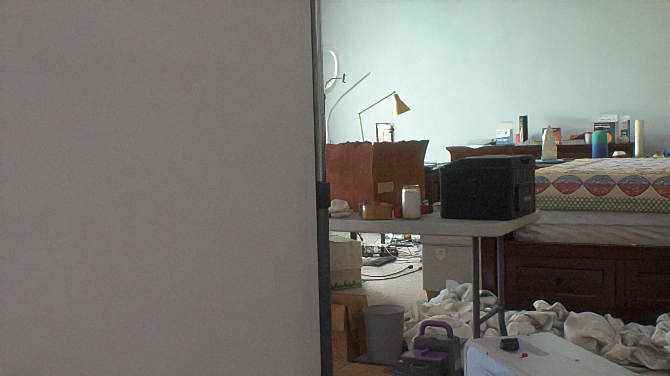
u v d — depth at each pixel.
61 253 0.649
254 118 0.919
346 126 8.695
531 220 3.107
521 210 2.885
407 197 2.930
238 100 0.888
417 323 3.886
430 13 8.184
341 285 5.515
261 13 0.932
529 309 4.434
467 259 4.860
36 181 0.624
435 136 8.259
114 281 0.706
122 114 0.714
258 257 0.929
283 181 0.982
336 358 3.801
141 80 0.738
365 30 8.513
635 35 7.343
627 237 4.267
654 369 3.374
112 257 0.704
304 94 1.117
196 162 0.817
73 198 0.660
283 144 0.982
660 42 7.255
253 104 0.917
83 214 0.671
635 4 7.323
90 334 0.679
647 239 4.231
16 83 0.606
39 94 0.626
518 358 1.650
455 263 4.895
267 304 0.948
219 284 0.856
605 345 3.443
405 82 8.359
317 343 1.157
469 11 8.005
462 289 4.315
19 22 0.608
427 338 3.141
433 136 8.268
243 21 0.897
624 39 7.387
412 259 6.718
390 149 3.277
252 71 0.915
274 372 0.964
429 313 3.956
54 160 0.641
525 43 7.786
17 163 0.607
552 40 7.671
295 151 1.010
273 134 0.959
